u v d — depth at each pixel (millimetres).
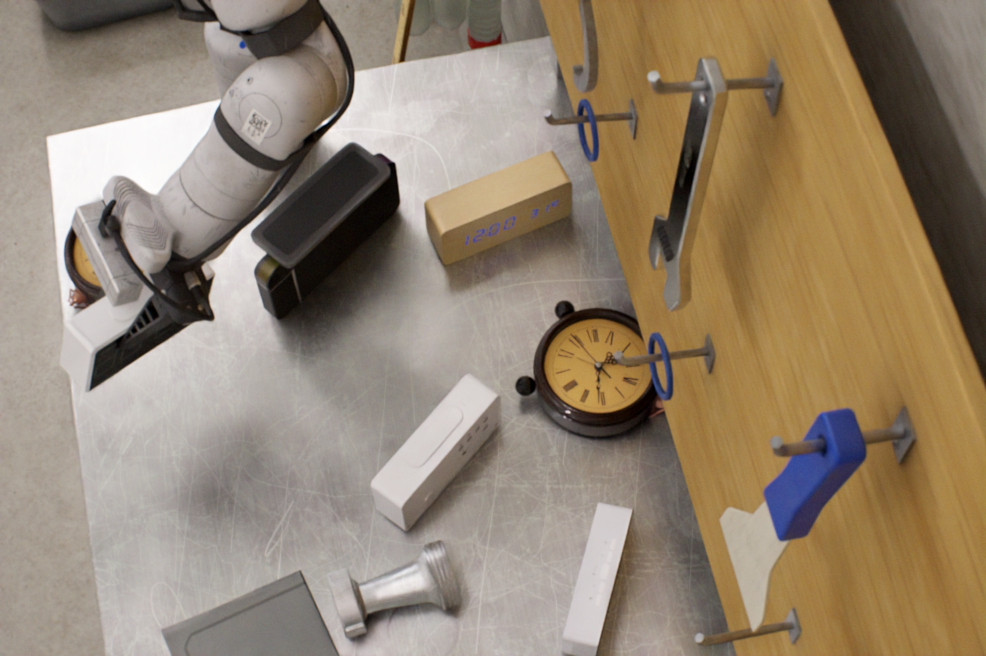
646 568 1514
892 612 890
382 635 1486
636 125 1330
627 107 1353
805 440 816
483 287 1656
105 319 1368
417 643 1482
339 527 1536
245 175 1222
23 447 2523
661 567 1514
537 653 1477
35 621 2387
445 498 1549
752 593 948
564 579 1510
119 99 2837
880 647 927
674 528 1532
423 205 1702
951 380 729
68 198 1713
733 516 964
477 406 1511
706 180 960
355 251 1677
